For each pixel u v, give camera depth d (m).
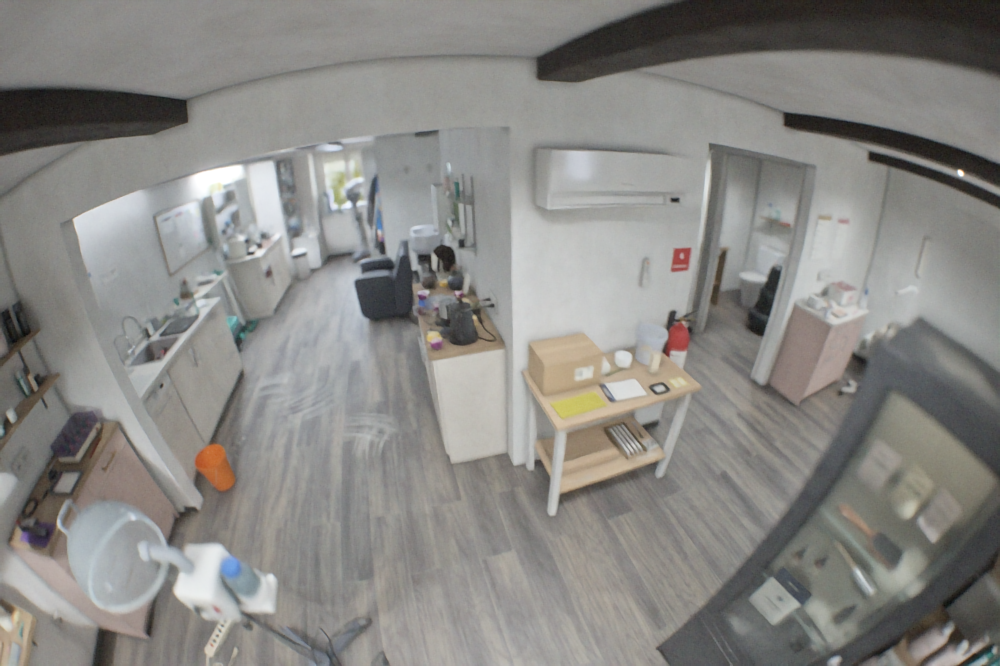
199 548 0.771
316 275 6.168
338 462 2.503
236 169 4.637
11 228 0.793
